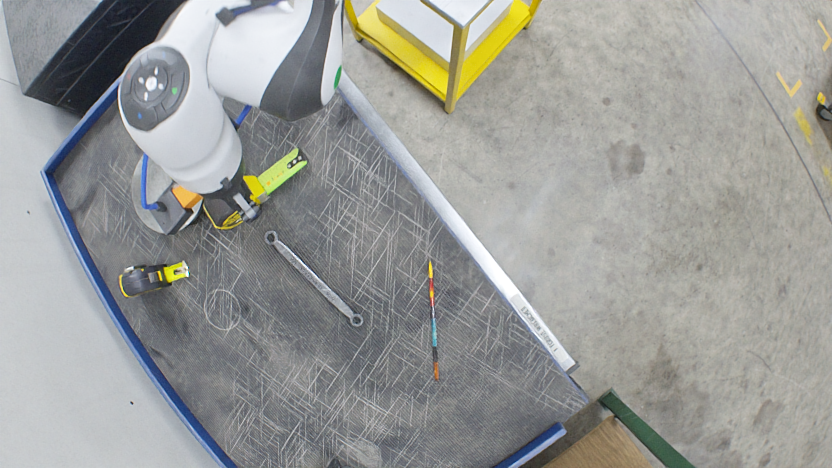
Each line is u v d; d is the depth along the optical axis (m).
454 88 1.336
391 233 0.709
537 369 0.694
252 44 0.385
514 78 1.681
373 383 0.695
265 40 0.386
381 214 0.711
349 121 0.720
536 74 1.681
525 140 1.666
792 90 1.674
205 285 0.706
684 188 1.651
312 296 0.704
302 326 0.701
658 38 1.689
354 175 0.715
